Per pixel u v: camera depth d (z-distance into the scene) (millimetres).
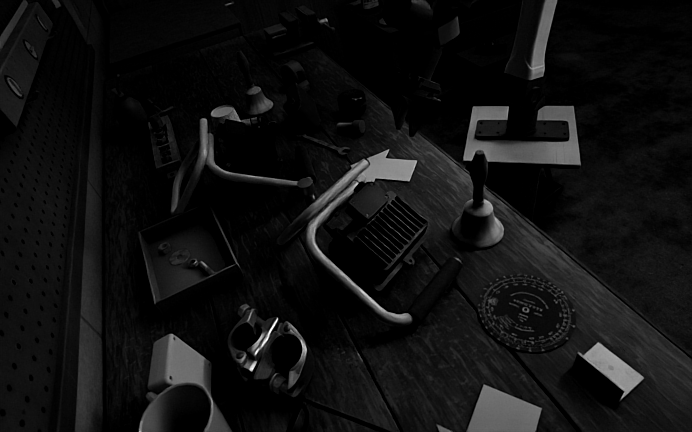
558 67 2887
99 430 575
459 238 714
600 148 2213
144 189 995
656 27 3076
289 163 976
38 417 446
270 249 781
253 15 2459
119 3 2168
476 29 2367
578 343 559
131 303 742
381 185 863
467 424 511
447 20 680
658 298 1554
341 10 2635
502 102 2685
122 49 1677
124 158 1117
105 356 670
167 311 705
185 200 834
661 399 494
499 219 742
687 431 470
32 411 441
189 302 717
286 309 677
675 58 2728
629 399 499
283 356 609
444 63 2809
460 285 656
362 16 2424
